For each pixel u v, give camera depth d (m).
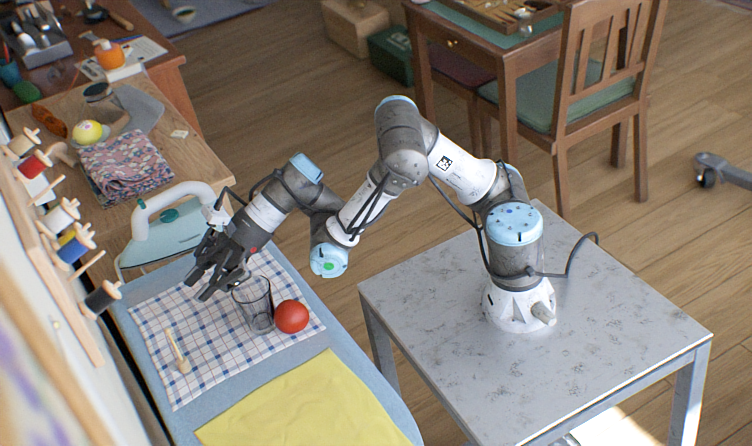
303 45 4.286
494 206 1.288
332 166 3.341
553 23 2.500
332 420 1.265
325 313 1.456
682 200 2.838
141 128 2.152
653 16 2.413
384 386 1.303
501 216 1.242
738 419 2.131
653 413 2.177
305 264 2.872
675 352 1.242
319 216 1.307
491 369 1.266
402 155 1.140
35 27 2.873
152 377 1.399
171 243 1.660
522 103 2.652
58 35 2.802
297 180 1.292
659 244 2.681
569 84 2.379
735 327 2.367
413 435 1.221
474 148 3.005
